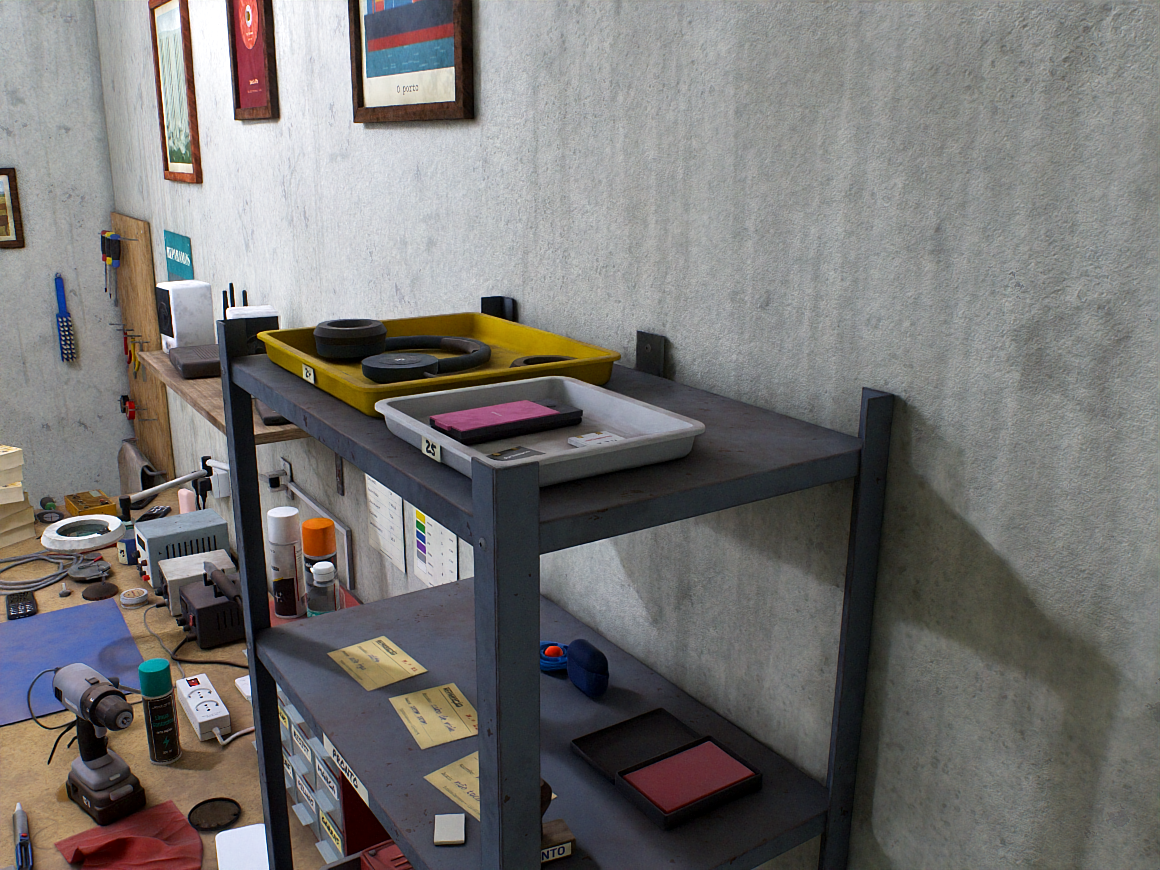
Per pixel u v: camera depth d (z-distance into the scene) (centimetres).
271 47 180.3
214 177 226.7
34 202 322.8
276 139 187.2
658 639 107.5
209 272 242.4
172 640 213.6
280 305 199.5
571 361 91.3
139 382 333.4
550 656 107.5
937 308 72.2
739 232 88.1
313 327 107.3
